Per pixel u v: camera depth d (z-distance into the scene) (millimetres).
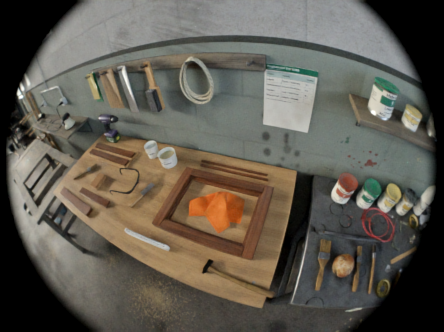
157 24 673
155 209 889
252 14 542
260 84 749
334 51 523
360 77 539
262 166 1024
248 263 678
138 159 1150
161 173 1051
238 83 783
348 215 753
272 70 682
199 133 1083
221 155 1108
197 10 586
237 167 1019
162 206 864
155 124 1164
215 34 650
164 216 826
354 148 762
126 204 917
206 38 674
